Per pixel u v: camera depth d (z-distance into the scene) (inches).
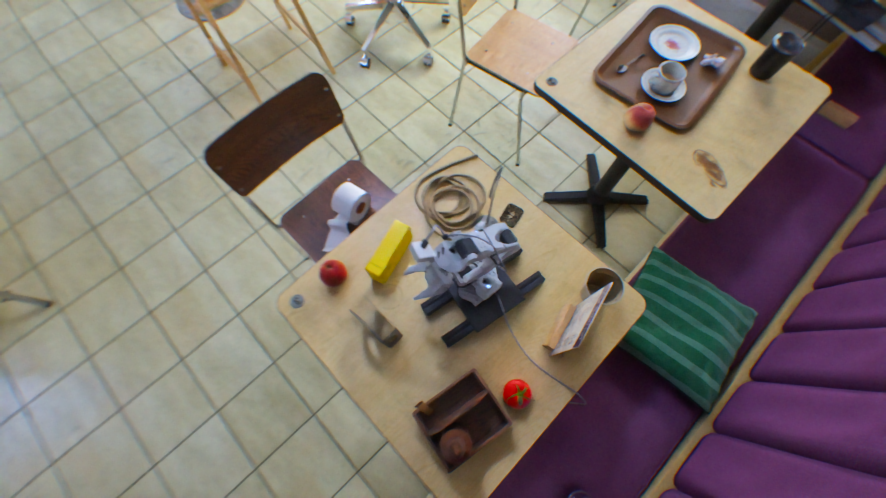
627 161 41.43
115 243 69.02
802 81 44.72
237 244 68.94
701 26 46.87
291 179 73.80
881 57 61.35
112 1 91.54
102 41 86.87
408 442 31.15
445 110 79.67
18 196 72.50
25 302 61.24
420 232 37.87
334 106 45.41
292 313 34.99
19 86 82.20
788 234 50.32
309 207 51.79
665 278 43.80
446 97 80.92
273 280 66.50
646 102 43.49
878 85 59.58
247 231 69.86
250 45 86.48
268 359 61.70
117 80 82.77
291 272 67.02
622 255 68.07
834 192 52.48
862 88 59.10
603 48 46.69
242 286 66.11
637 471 40.43
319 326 34.56
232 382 60.41
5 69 84.02
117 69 83.89
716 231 50.21
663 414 42.27
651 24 47.92
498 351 33.76
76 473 55.85
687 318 41.63
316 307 35.19
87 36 87.43
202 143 76.87
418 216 38.50
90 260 67.84
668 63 42.33
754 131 42.20
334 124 47.26
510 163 74.98
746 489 31.31
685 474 37.47
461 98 80.81
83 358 61.75
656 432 41.65
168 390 59.97
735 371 44.42
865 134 55.59
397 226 34.73
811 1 48.96
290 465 56.20
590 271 32.90
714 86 43.70
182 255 68.18
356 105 80.22
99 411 58.89
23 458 56.52
